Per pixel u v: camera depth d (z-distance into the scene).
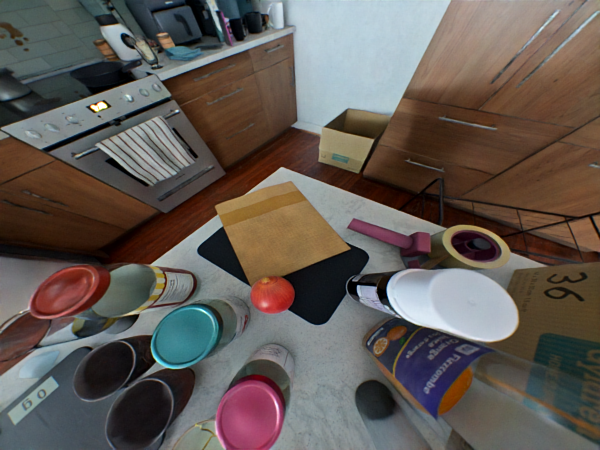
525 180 0.935
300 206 0.393
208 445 0.207
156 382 0.233
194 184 1.486
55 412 0.225
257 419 0.151
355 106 1.546
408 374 0.147
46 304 0.160
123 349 0.252
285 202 0.398
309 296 0.295
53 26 0.896
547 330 0.207
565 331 0.194
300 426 0.219
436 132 0.954
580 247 1.155
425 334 0.179
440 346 0.152
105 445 0.207
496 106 0.752
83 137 0.847
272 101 1.570
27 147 0.756
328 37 1.231
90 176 0.972
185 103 1.088
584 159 0.755
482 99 0.756
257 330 0.276
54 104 0.756
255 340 0.269
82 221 1.079
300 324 0.277
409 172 1.260
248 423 0.150
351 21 1.106
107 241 1.271
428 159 1.106
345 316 0.279
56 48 0.939
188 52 0.987
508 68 0.652
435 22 0.948
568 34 0.540
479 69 0.689
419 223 0.361
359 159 1.481
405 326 0.214
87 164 0.906
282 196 0.409
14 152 0.740
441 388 0.119
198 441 0.203
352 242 0.346
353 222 0.320
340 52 1.270
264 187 0.423
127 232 1.417
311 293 0.298
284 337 0.269
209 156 1.410
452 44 0.670
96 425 0.216
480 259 0.289
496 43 0.619
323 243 0.339
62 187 0.917
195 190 1.534
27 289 0.961
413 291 0.130
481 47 0.642
